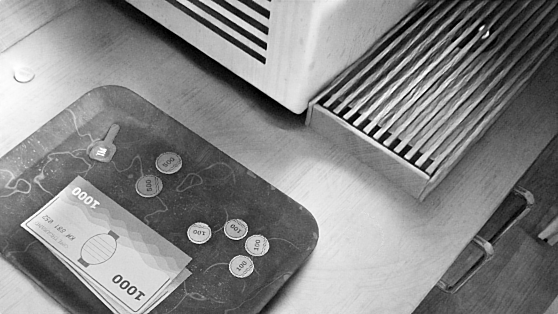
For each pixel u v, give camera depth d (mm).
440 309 1394
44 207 471
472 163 512
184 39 554
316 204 487
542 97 551
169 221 471
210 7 488
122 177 491
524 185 1575
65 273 446
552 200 1553
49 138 500
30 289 444
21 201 477
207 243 462
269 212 477
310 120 518
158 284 441
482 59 531
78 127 515
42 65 555
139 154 503
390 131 493
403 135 525
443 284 718
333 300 446
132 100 518
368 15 484
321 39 441
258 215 476
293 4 418
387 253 467
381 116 495
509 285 1429
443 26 551
